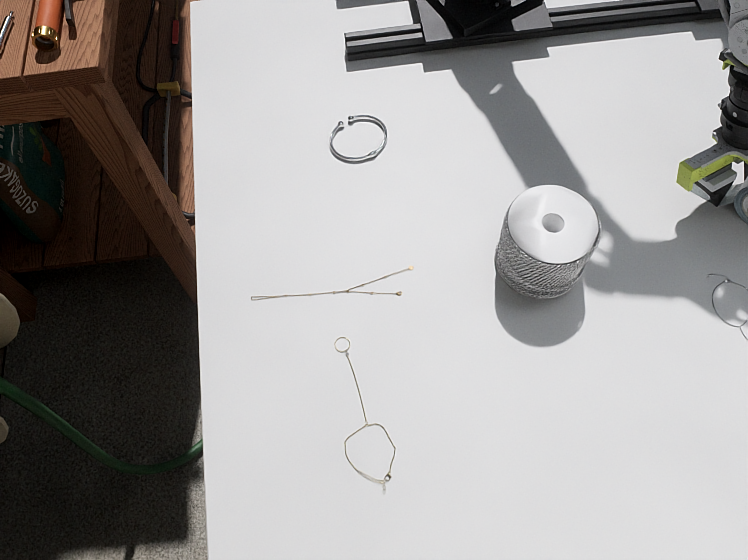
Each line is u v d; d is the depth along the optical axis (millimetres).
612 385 810
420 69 1018
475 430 794
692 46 1022
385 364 830
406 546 744
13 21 1033
